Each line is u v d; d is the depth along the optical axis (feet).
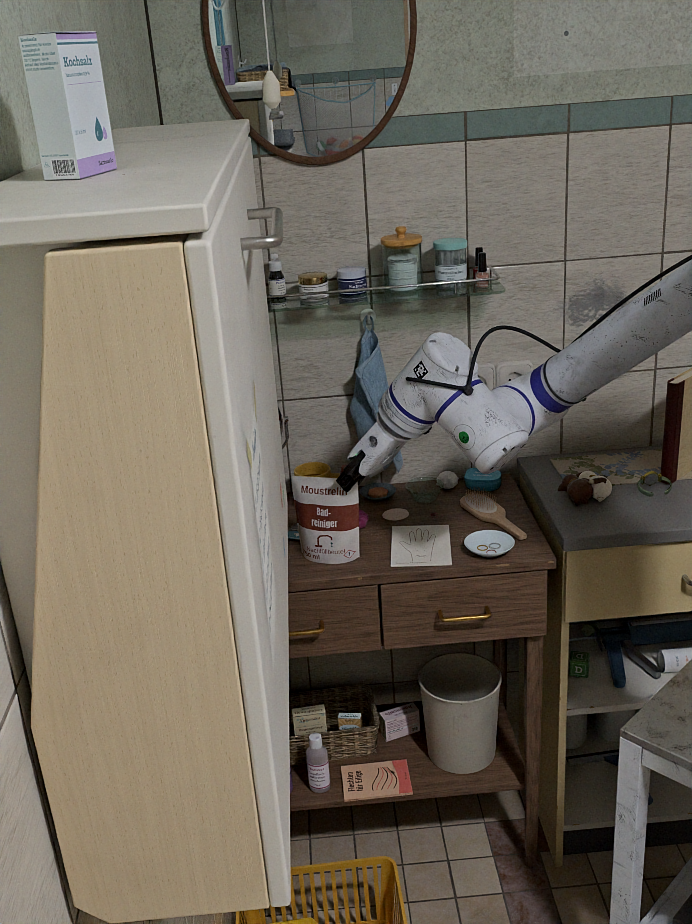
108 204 2.034
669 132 6.224
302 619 5.959
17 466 2.265
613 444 7.057
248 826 2.592
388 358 6.703
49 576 2.264
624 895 5.457
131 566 2.266
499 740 7.246
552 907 6.680
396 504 6.728
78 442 2.139
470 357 5.216
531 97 6.089
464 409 5.055
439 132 6.139
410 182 6.249
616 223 6.430
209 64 5.908
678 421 6.251
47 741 2.446
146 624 2.330
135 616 2.319
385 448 5.461
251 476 2.591
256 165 6.154
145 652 2.360
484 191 6.298
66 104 2.434
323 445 6.930
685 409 6.280
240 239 2.982
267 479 3.367
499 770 6.951
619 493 6.357
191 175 2.427
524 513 6.471
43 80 2.425
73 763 2.478
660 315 4.552
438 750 6.935
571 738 7.533
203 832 2.591
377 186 6.247
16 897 2.298
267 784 2.540
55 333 2.041
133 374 2.085
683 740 4.958
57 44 2.380
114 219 1.957
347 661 7.660
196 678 2.398
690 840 7.109
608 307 6.646
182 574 2.282
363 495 6.785
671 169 6.314
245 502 2.313
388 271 6.466
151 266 1.997
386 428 5.458
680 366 6.854
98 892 2.652
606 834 7.039
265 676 2.484
